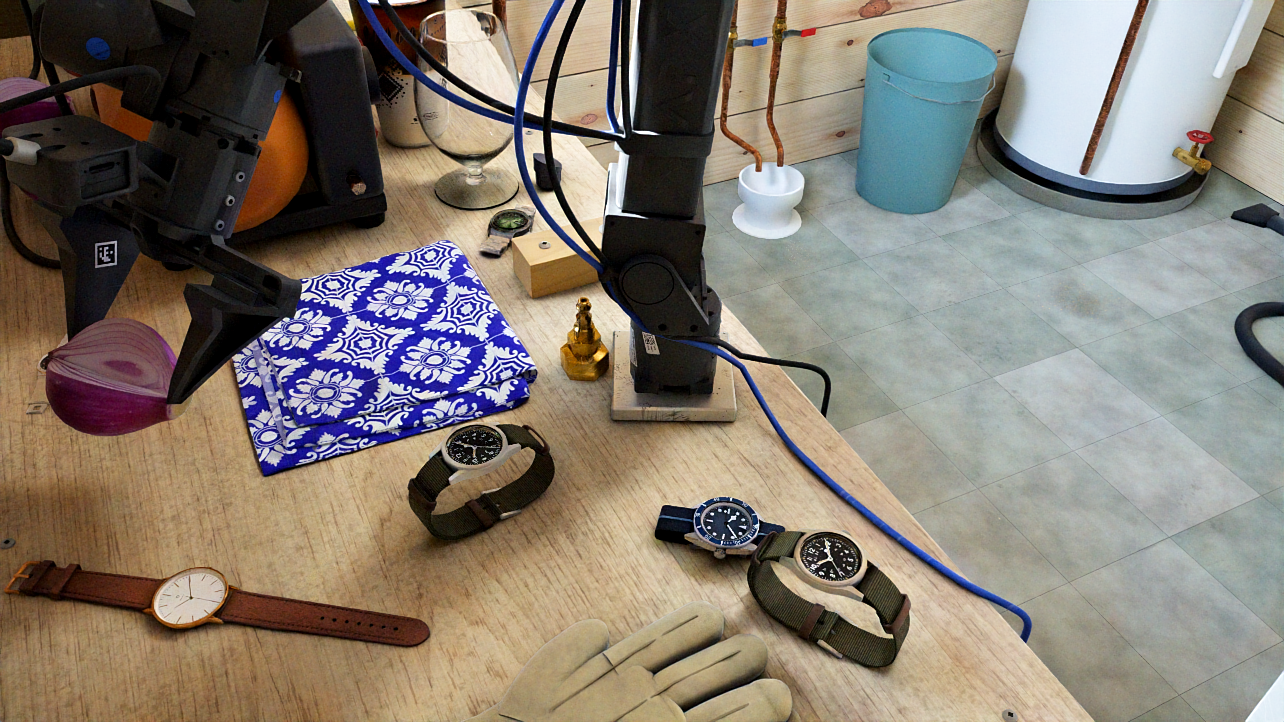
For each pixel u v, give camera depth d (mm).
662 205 610
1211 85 2420
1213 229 2568
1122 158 2515
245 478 656
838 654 569
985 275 2395
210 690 544
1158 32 2314
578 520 637
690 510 630
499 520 636
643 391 707
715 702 518
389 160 957
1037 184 2611
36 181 507
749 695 523
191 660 557
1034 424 2023
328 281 798
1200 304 2333
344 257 840
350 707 539
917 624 587
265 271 574
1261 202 2669
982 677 562
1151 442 1994
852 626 582
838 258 2432
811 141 2734
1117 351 2199
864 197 2626
